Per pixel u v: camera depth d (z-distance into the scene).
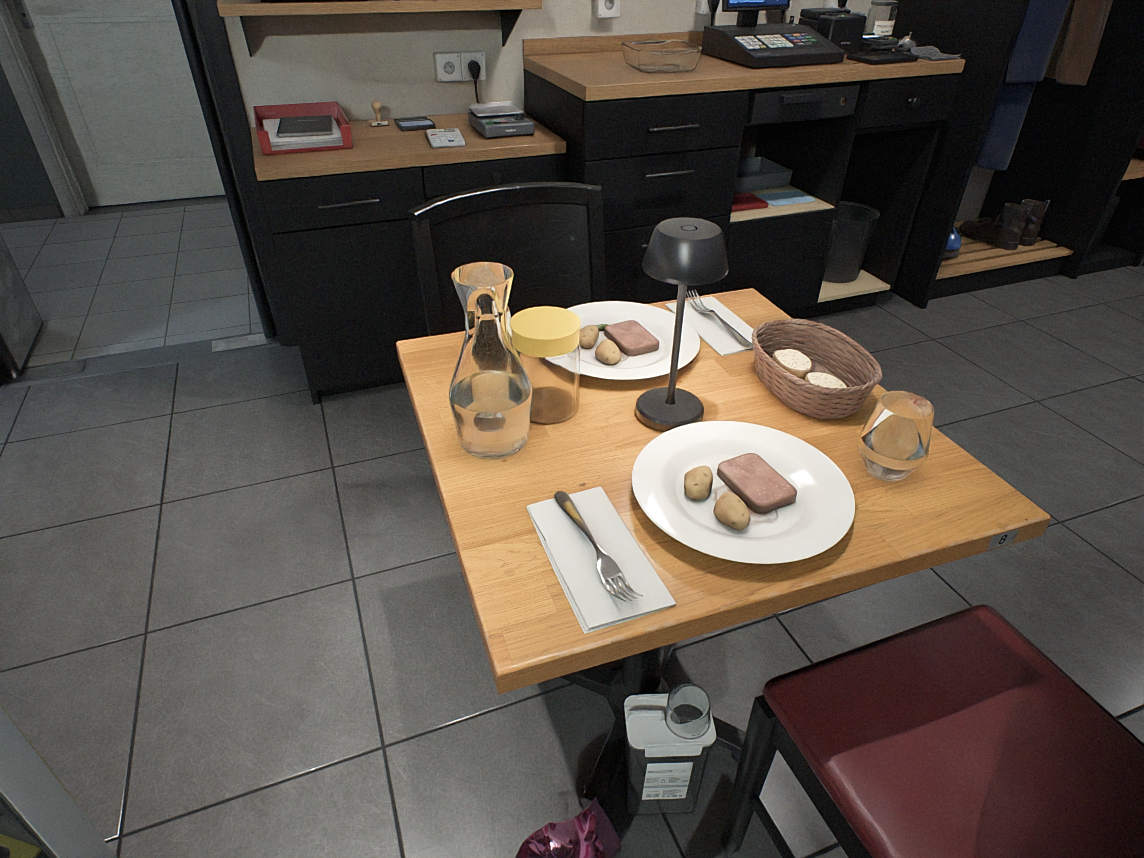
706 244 0.859
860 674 1.026
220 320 2.891
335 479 2.088
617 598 0.744
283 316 2.651
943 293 3.123
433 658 1.587
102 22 3.537
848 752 0.927
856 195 3.026
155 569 1.795
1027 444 2.261
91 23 3.527
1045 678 1.018
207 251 3.475
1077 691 1.007
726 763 1.398
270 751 1.410
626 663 1.369
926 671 1.029
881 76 2.370
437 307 1.586
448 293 1.613
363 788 1.352
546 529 0.843
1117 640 1.650
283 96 2.282
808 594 0.794
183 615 1.679
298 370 2.582
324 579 1.773
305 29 2.207
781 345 1.176
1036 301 3.108
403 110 2.431
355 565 1.812
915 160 2.709
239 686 1.527
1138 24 2.863
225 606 1.701
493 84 2.490
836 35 2.465
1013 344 2.792
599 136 2.129
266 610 1.693
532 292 1.729
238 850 1.262
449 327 1.642
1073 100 3.144
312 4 1.956
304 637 1.631
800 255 2.661
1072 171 3.207
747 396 1.091
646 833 1.290
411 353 1.188
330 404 2.405
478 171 2.157
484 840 1.278
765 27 2.458
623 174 2.224
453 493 0.901
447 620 1.673
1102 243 3.505
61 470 2.109
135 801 1.330
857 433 1.015
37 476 2.086
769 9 2.419
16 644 1.611
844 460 0.964
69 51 3.554
